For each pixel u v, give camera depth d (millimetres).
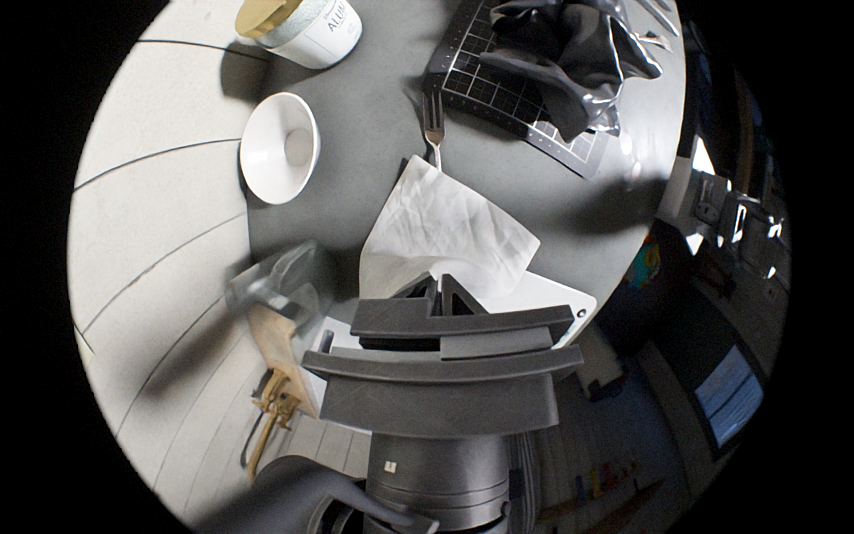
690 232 165
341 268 269
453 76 153
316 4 57
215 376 189
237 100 131
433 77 155
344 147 196
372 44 138
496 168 197
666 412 735
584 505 295
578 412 910
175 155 80
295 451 437
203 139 111
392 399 55
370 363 62
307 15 61
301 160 198
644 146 148
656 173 158
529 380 53
